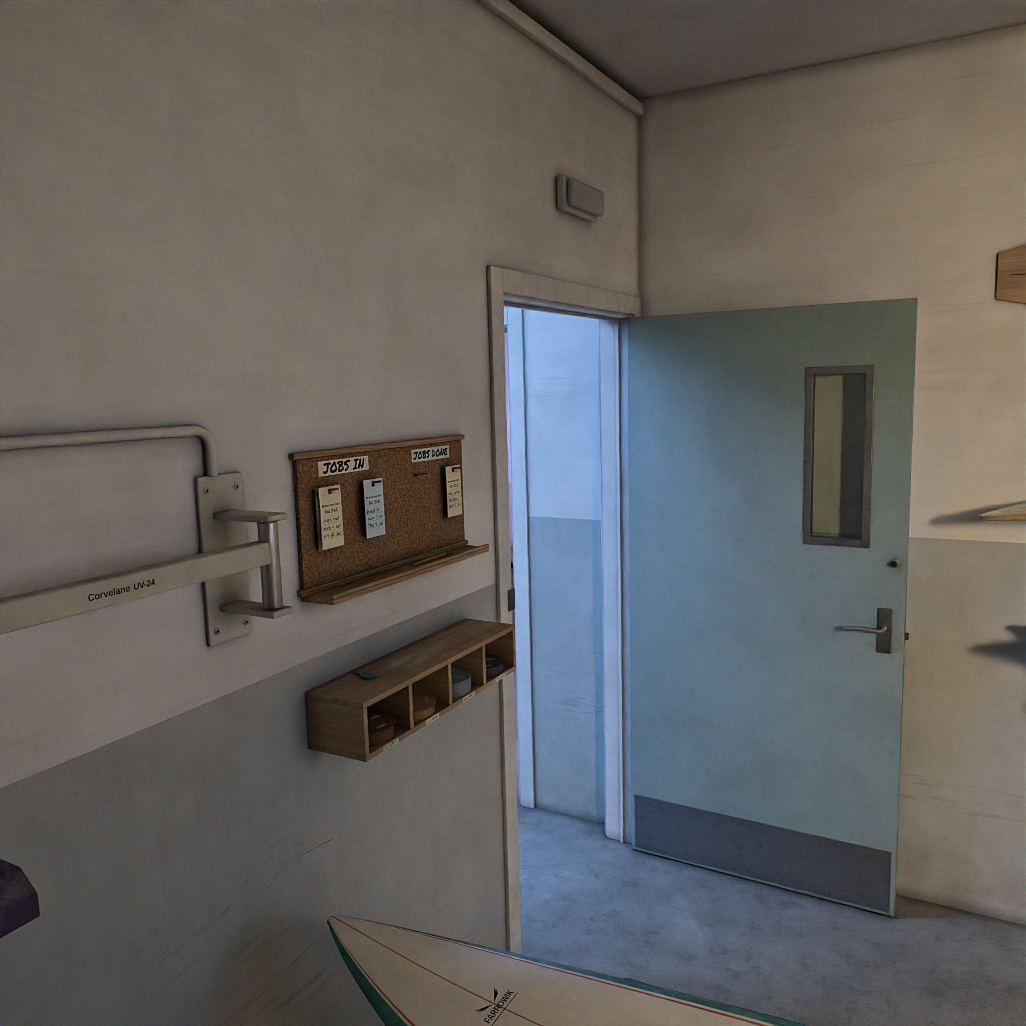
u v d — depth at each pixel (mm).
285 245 1642
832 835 3022
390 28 1891
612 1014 1361
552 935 2917
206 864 1538
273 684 1664
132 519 1375
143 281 1374
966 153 2693
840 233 2898
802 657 2993
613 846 3469
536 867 3332
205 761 1526
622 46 2662
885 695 2871
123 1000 1398
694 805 3272
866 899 2991
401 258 1961
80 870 1321
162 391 1414
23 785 1236
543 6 2367
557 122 2610
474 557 2297
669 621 3225
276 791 1684
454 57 2113
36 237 1218
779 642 3026
